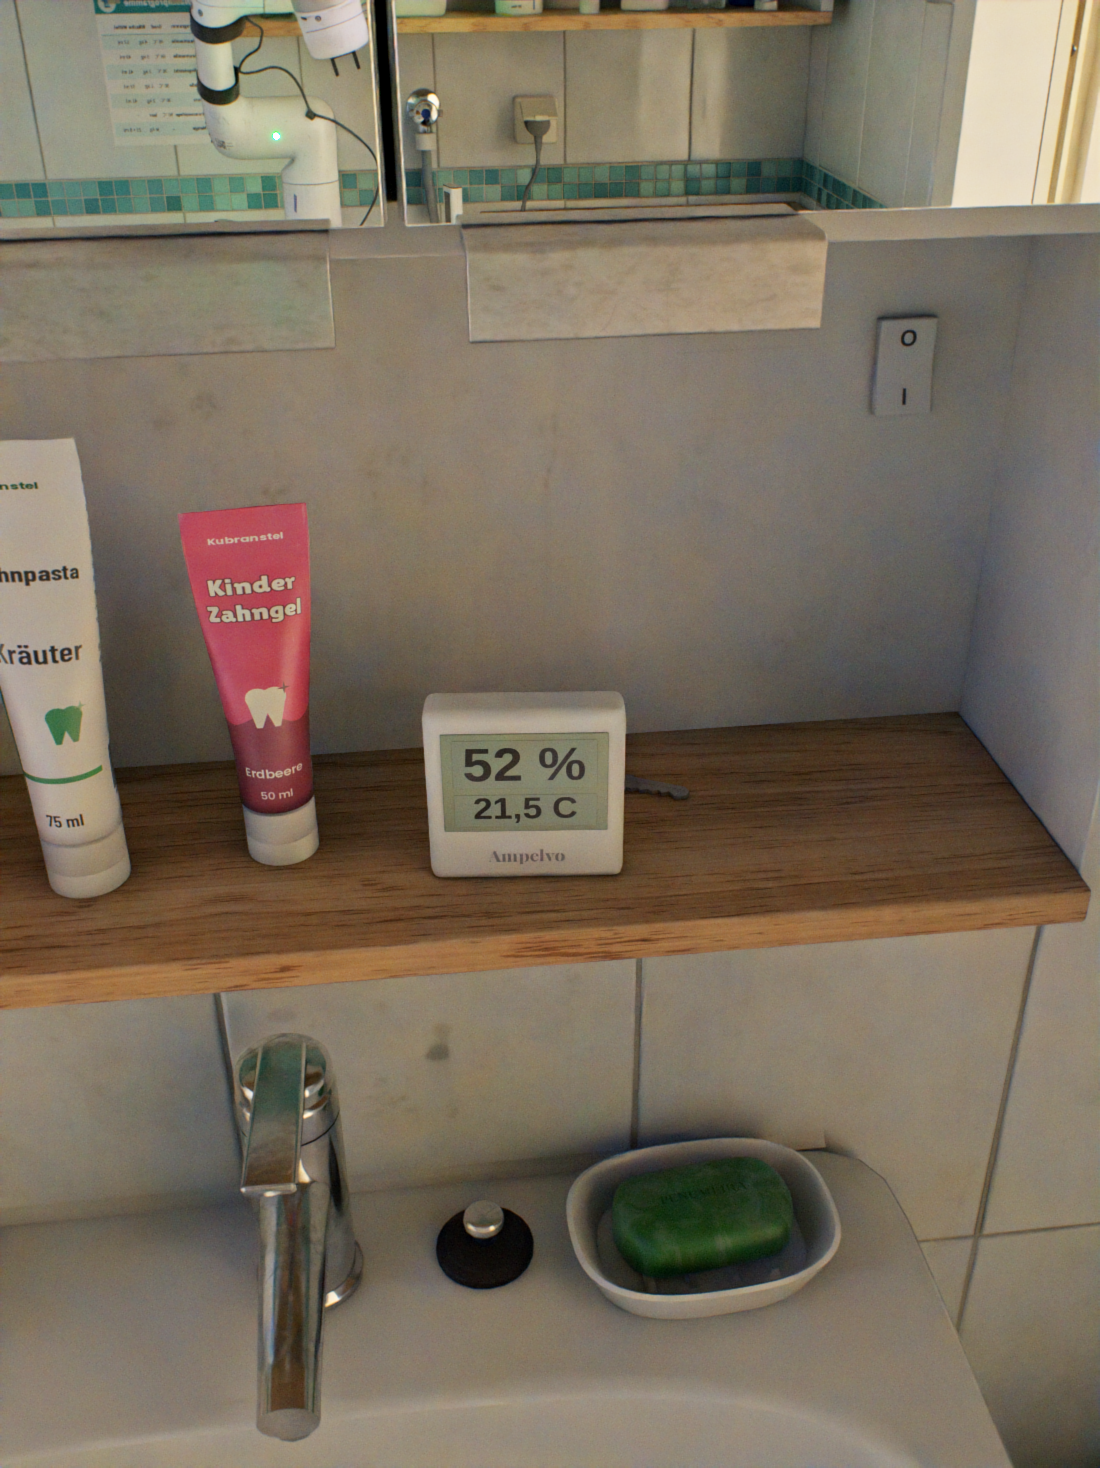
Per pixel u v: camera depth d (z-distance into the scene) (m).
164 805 0.569
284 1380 0.562
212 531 0.476
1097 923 0.713
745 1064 0.734
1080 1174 0.805
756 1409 0.635
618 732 0.492
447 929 0.498
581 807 0.506
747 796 0.570
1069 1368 0.894
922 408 0.546
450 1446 0.646
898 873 0.524
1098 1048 0.757
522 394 0.535
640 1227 0.669
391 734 0.601
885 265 0.527
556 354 0.529
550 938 0.496
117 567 0.551
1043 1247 0.833
